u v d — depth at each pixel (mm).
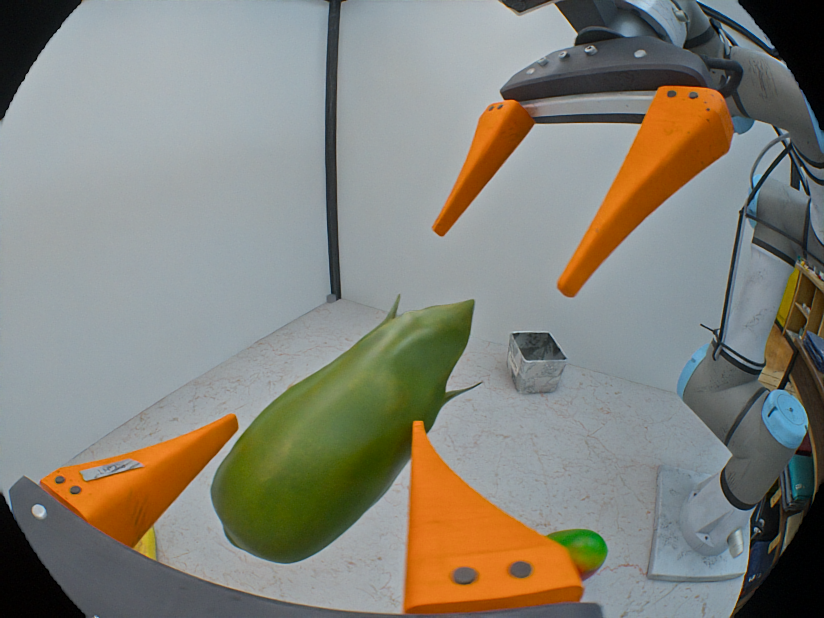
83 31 186
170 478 87
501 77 536
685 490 354
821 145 57
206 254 568
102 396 417
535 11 447
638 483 402
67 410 351
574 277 106
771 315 247
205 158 508
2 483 143
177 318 541
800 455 599
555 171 562
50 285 310
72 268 343
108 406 428
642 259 538
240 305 668
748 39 217
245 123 554
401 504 403
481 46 525
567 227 590
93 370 399
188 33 372
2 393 218
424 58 585
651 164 90
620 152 490
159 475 82
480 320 754
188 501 362
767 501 737
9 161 174
